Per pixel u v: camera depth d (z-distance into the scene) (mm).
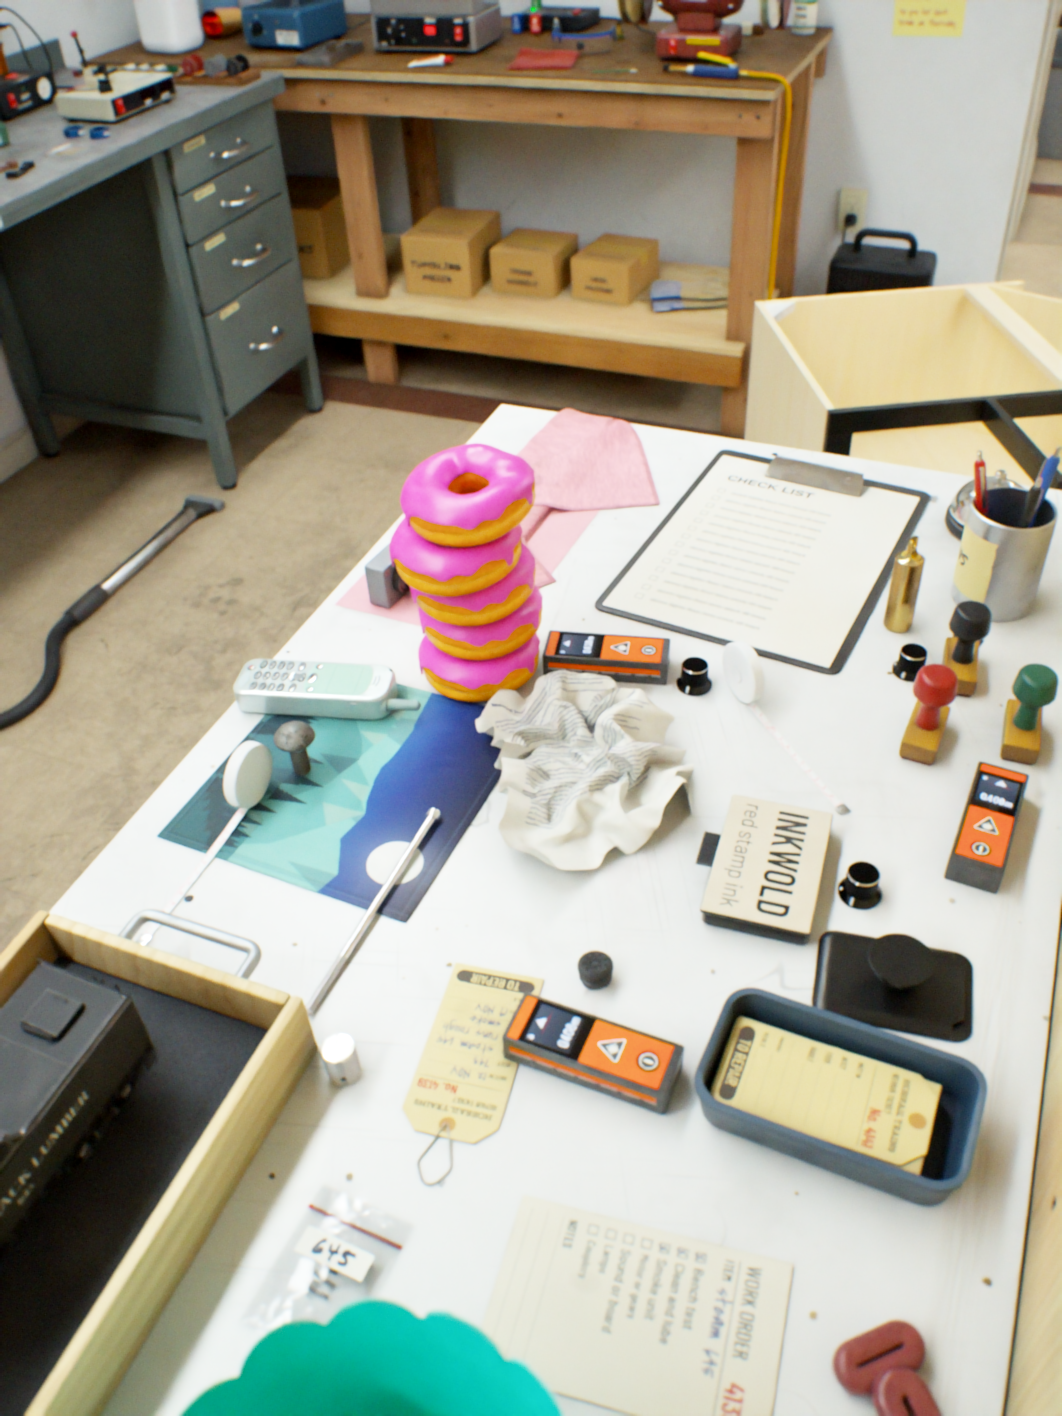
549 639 993
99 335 2942
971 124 2907
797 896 777
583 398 3347
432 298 3277
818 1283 604
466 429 3241
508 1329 593
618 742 886
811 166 3126
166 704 2411
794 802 866
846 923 780
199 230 2674
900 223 3128
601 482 1223
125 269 2775
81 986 648
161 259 2715
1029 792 861
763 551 1107
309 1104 699
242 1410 491
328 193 3418
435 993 755
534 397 3367
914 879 805
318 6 2937
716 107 2545
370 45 2971
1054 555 1087
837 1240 620
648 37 2877
